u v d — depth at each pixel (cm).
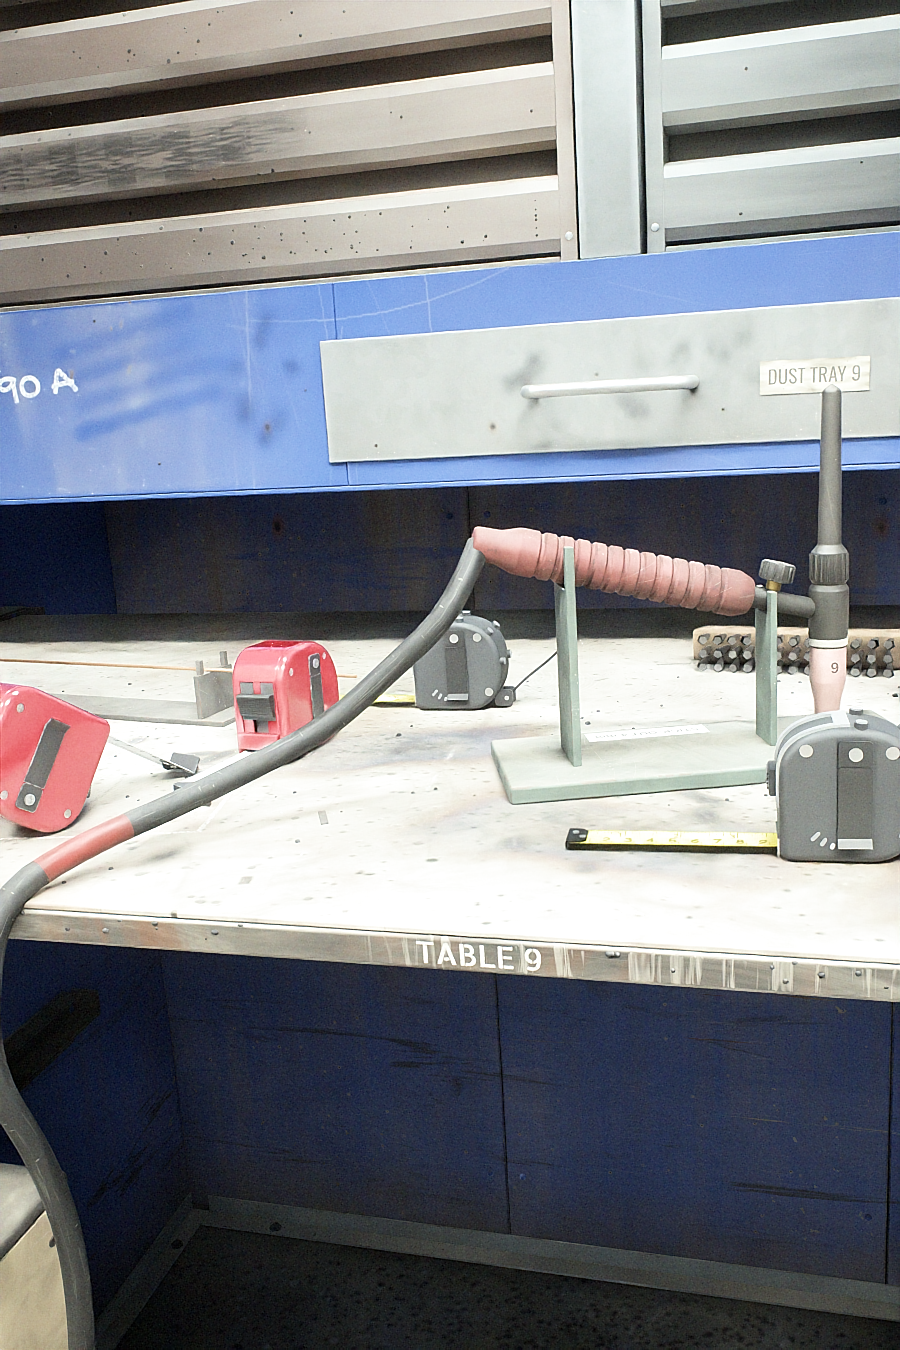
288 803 64.8
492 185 85.6
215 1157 169.6
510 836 57.8
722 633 88.4
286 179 90.5
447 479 89.3
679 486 131.0
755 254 80.2
